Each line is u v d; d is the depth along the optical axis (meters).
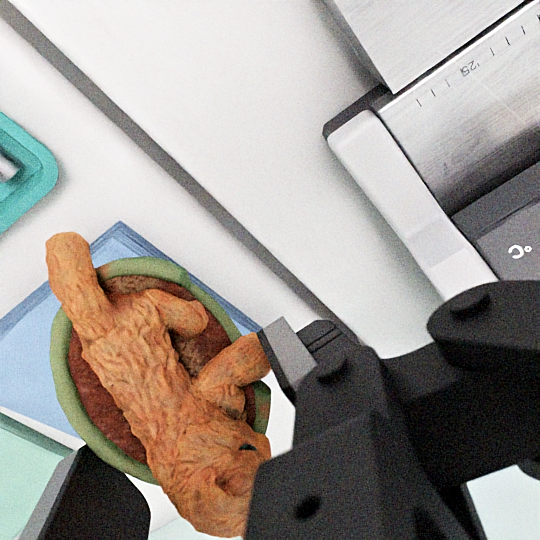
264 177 0.398
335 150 0.338
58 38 0.320
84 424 0.106
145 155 0.388
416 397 0.063
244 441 0.097
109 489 0.104
